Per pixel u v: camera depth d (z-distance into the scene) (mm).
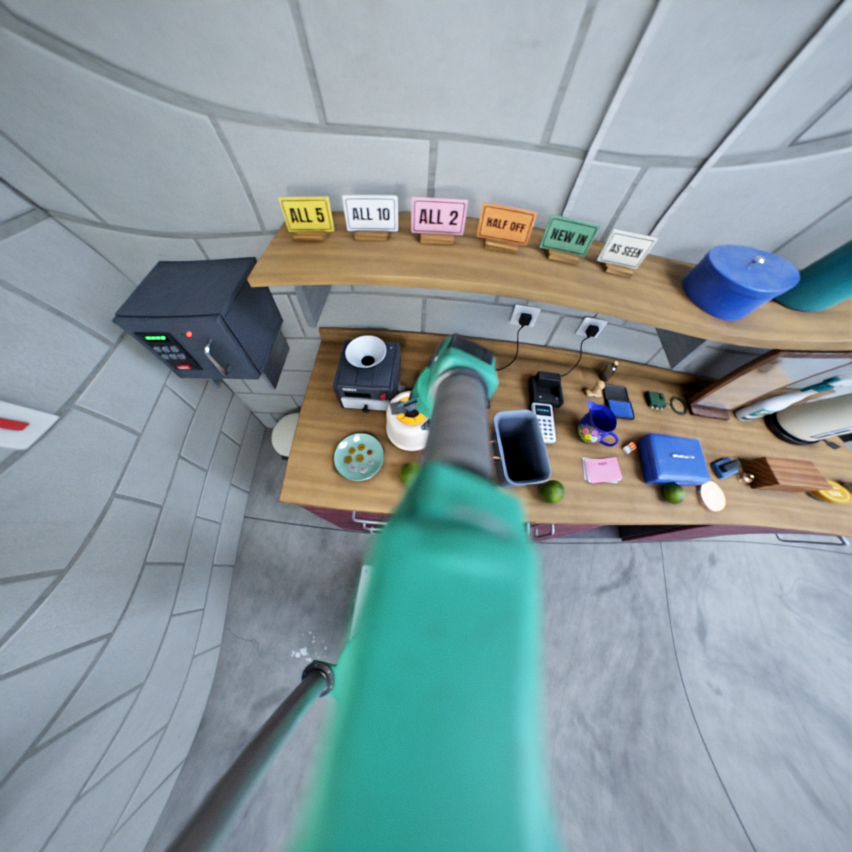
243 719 1250
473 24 380
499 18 377
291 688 1323
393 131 474
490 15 376
